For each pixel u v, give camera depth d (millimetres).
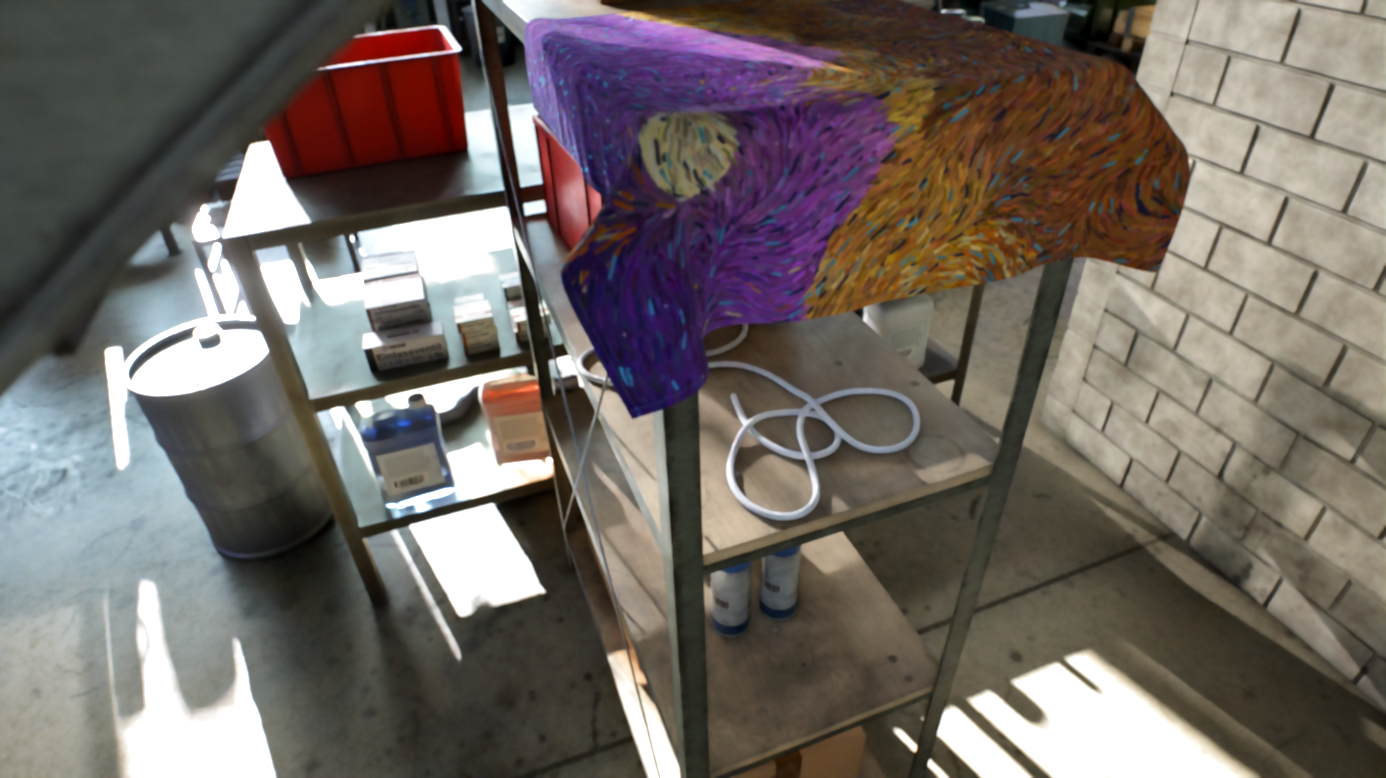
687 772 1071
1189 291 1987
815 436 993
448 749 1746
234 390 1954
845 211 649
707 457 966
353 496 2030
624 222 565
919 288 728
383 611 2068
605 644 1827
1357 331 1619
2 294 228
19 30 197
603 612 1903
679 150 568
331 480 1831
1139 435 2252
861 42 772
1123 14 6304
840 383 1085
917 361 2394
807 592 1364
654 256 576
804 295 687
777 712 1179
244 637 2006
